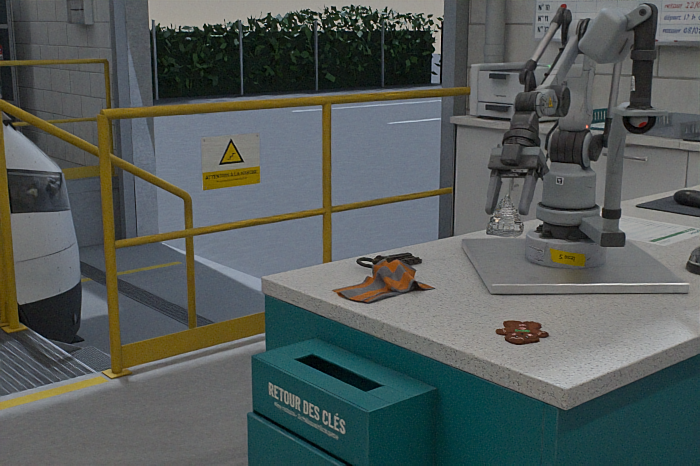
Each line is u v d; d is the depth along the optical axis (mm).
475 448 1267
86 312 6326
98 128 3399
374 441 1244
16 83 9810
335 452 1298
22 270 4543
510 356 1236
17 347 3918
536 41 4542
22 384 3526
